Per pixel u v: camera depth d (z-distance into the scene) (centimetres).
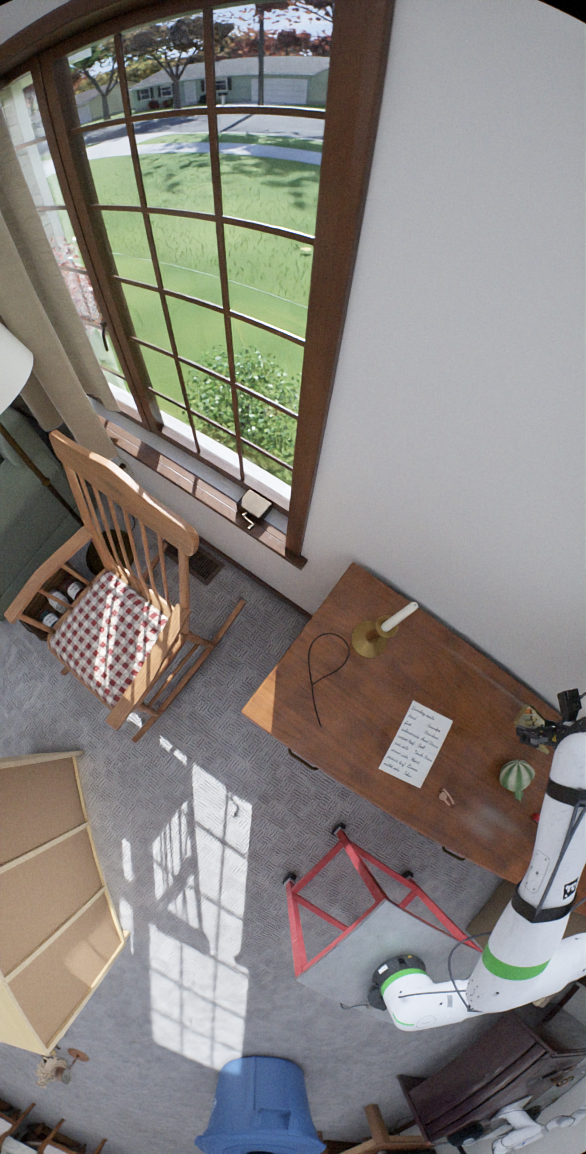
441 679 95.9
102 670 133.7
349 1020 121.1
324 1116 82.7
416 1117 54.3
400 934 77.4
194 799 162.3
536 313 29.3
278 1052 112.0
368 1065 105.3
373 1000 65.6
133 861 151.3
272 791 164.3
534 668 88.6
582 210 16.0
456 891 146.8
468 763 89.2
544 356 32.9
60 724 170.1
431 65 9.3
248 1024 120.4
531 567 62.8
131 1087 89.9
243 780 165.6
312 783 165.6
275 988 130.0
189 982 129.7
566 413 36.5
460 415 48.7
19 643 181.3
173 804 161.2
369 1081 98.5
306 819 160.4
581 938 37.3
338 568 120.8
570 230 18.8
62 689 175.3
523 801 85.4
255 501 131.9
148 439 144.6
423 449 59.2
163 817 159.0
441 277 33.0
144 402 126.5
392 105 16.0
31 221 59.3
